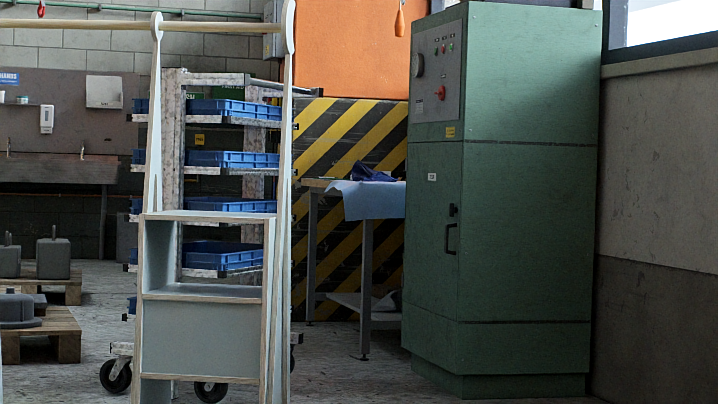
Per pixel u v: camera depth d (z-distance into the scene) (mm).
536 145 4430
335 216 6503
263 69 10402
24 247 9918
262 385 3284
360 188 5175
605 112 4530
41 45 9889
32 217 9926
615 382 4408
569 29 4447
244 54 10351
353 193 5161
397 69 6565
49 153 9942
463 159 4355
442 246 4556
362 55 6507
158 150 3488
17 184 9883
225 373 3309
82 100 9991
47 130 9827
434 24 4703
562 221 4472
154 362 3331
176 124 4170
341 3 6463
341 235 6517
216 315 3307
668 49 4057
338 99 6483
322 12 6437
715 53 3736
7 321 4943
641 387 4218
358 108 6513
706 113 3843
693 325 3893
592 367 4592
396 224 6600
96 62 10015
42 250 6892
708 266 3813
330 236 6500
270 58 6530
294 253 6450
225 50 10305
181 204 4199
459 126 4399
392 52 6553
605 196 4516
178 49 10196
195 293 3356
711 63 3774
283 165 3371
